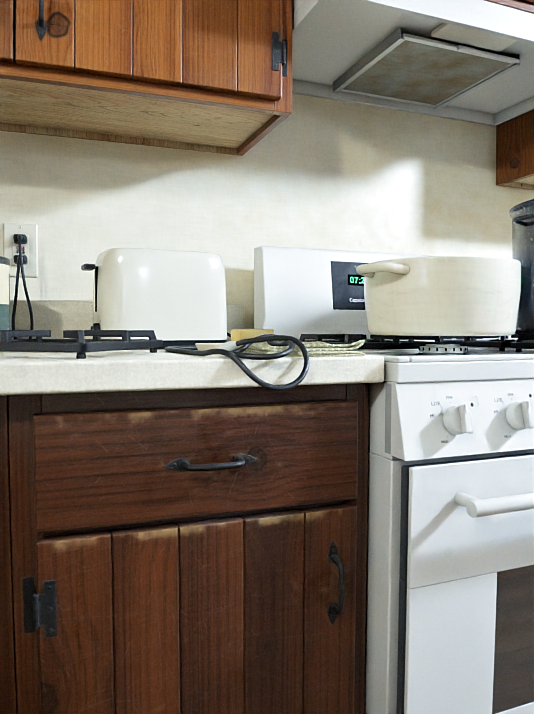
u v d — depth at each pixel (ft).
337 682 2.869
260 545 2.693
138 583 2.501
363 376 2.750
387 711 2.850
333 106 4.971
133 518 2.482
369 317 3.311
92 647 2.442
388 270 2.980
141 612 2.510
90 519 2.419
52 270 4.233
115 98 3.627
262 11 3.600
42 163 4.178
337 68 4.576
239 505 2.649
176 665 2.575
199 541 2.590
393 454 2.775
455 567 2.772
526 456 2.905
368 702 3.008
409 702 2.713
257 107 3.679
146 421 2.485
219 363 2.500
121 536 2.468
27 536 2.392
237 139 4.431
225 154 4.654
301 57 4.391
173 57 3.419
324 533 2.808
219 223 4.660
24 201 4.147
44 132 4.149
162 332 3.598
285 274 4.421
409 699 2.712
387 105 5.104
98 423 2.415
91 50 3.256
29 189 4.155
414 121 5.261
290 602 2.759
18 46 3.121
